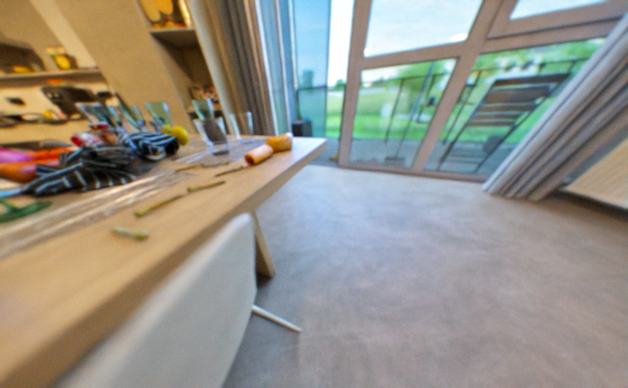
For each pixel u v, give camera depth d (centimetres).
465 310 69.6
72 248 18.8
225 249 12.2
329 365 57.7
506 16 103.9
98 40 130.0
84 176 35.3
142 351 7.0
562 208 122.2
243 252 17.5
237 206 25.3
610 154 104.4
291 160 42.2
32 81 181.3
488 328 63.9
